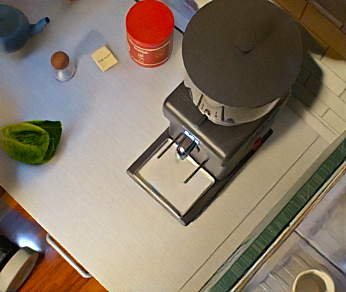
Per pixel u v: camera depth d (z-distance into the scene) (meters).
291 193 1.194
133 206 1.528
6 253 2.175
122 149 1.560
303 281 0.998
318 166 1.094
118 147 1.561
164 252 1.505
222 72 1.007
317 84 1.395
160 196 1.498
